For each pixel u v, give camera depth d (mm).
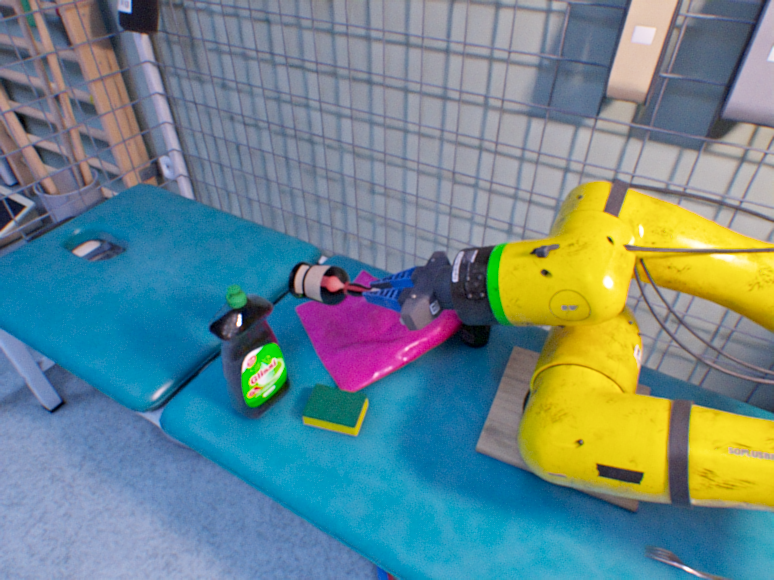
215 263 1294
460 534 792
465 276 633
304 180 1656
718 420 577
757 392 1260
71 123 1637
